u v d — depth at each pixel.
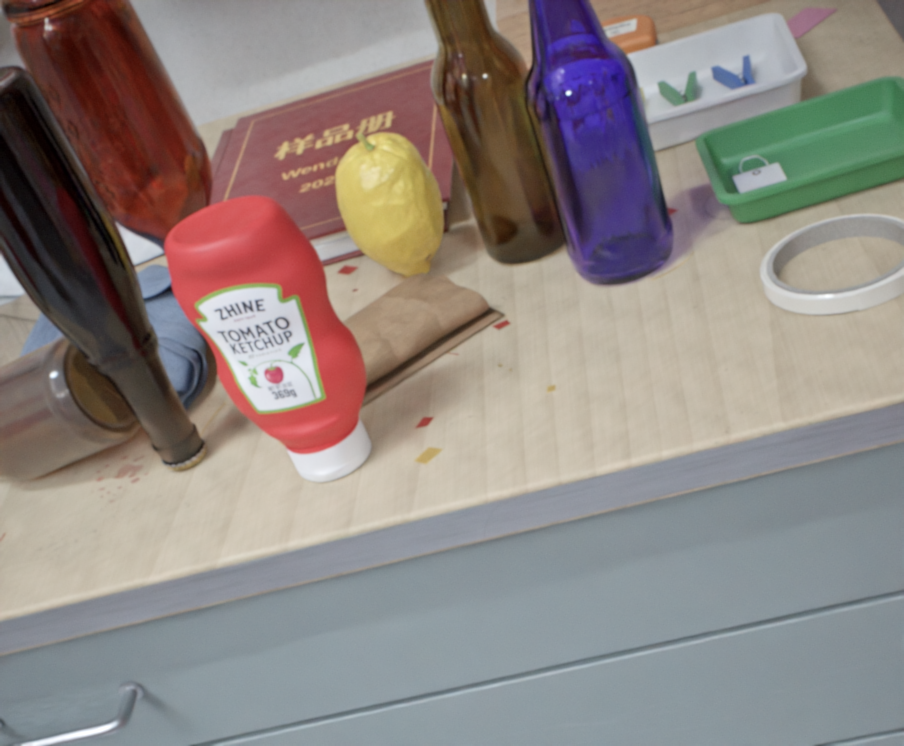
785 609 0.757
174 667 0.779
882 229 0.750
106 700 0.797
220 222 0.648
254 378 0.684
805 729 0.828
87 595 0.722
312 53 1.215
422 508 0.689
